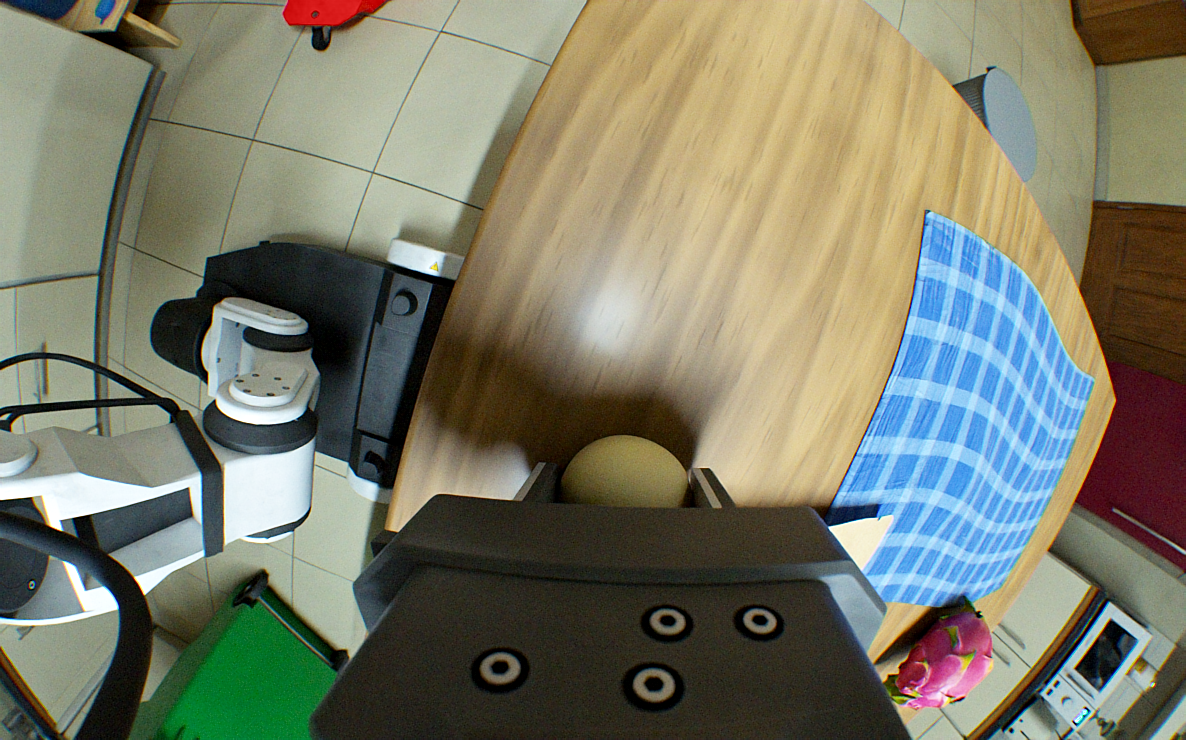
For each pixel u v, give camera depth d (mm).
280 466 366
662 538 76
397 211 857
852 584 62
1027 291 164
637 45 117
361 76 739
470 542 74
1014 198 147
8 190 261
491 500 91
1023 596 903
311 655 1039
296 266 710
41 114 264
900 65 122
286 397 383
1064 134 916
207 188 750
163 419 906
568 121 124
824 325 156
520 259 136
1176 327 578
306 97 731
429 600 60
